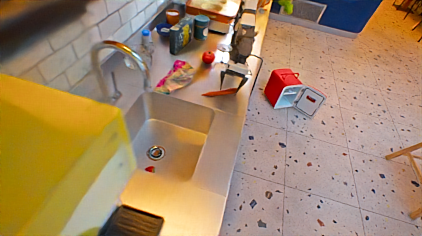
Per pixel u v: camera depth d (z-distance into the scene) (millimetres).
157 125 1069
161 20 1360
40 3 136
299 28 3759
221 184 708
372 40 3843
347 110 2466
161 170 916
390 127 2373
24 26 129
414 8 5438
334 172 1884
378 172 1948
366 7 3389
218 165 752
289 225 1536
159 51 1157
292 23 3848
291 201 1656
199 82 1033
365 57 3380
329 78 2850
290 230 1514
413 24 4696
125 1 966
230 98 988
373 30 4159
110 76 976
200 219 628
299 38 3504
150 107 1029
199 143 1032
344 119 2357
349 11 3487
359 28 3639
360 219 1636
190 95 965
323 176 1842
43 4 138
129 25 1050
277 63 2920
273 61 2939
